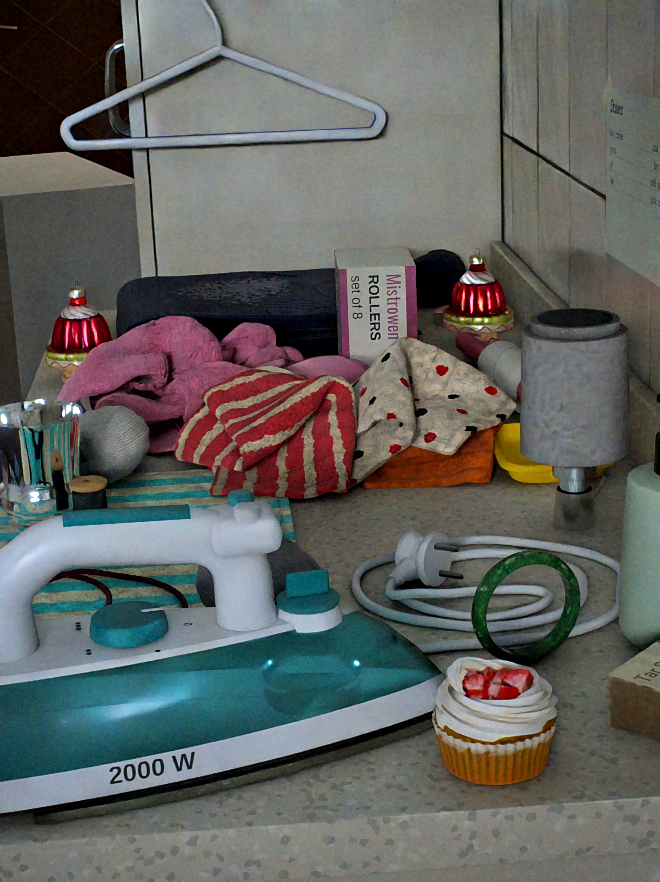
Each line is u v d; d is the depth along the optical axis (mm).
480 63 1949
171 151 1953
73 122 1887
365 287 1572
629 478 982
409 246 2007
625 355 1156
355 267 1571
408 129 1966
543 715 843
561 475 1189
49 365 1649
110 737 894
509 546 1172
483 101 1963
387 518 1239
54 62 5461
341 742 880
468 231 2007
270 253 1997
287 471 1310
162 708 925
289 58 1932
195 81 1932
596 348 1136
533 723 833
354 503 1275
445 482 1303
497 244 1983
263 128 1953
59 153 4555
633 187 1361
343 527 1224
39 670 827
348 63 1938
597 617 1045
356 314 1580
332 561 1158
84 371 1495
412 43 1937
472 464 1312
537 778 850
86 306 1647
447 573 1102
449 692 853
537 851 830
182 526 845
